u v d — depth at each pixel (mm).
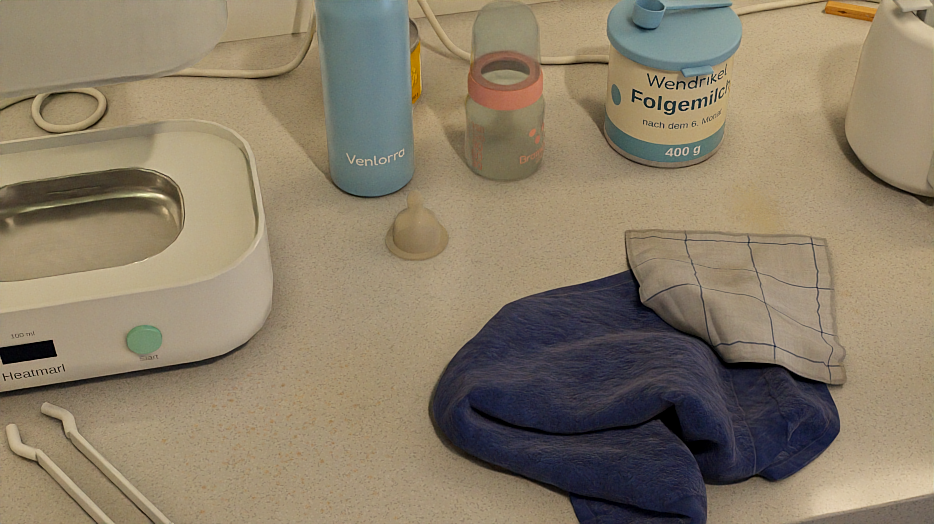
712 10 1152
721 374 993
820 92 1255
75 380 1003
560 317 1029
